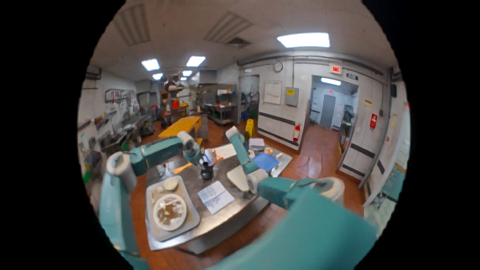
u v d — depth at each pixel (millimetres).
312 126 5107
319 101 5105
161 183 525
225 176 734
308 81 1871
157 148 241
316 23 632
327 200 81
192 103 7880
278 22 963
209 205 481
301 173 1865
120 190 60
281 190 249
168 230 246
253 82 5717
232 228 775
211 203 496
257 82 5949
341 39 597
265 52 2418
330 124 4843
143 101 3263
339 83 3058
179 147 335
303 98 2097
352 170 1206
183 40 1348
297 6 480
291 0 415
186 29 1006
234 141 556
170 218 323
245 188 525
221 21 1022
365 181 774
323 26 606
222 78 4721
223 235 685
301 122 2192
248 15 890
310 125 5276
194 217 389
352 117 2906
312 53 1533
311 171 1871
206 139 3270
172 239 219
